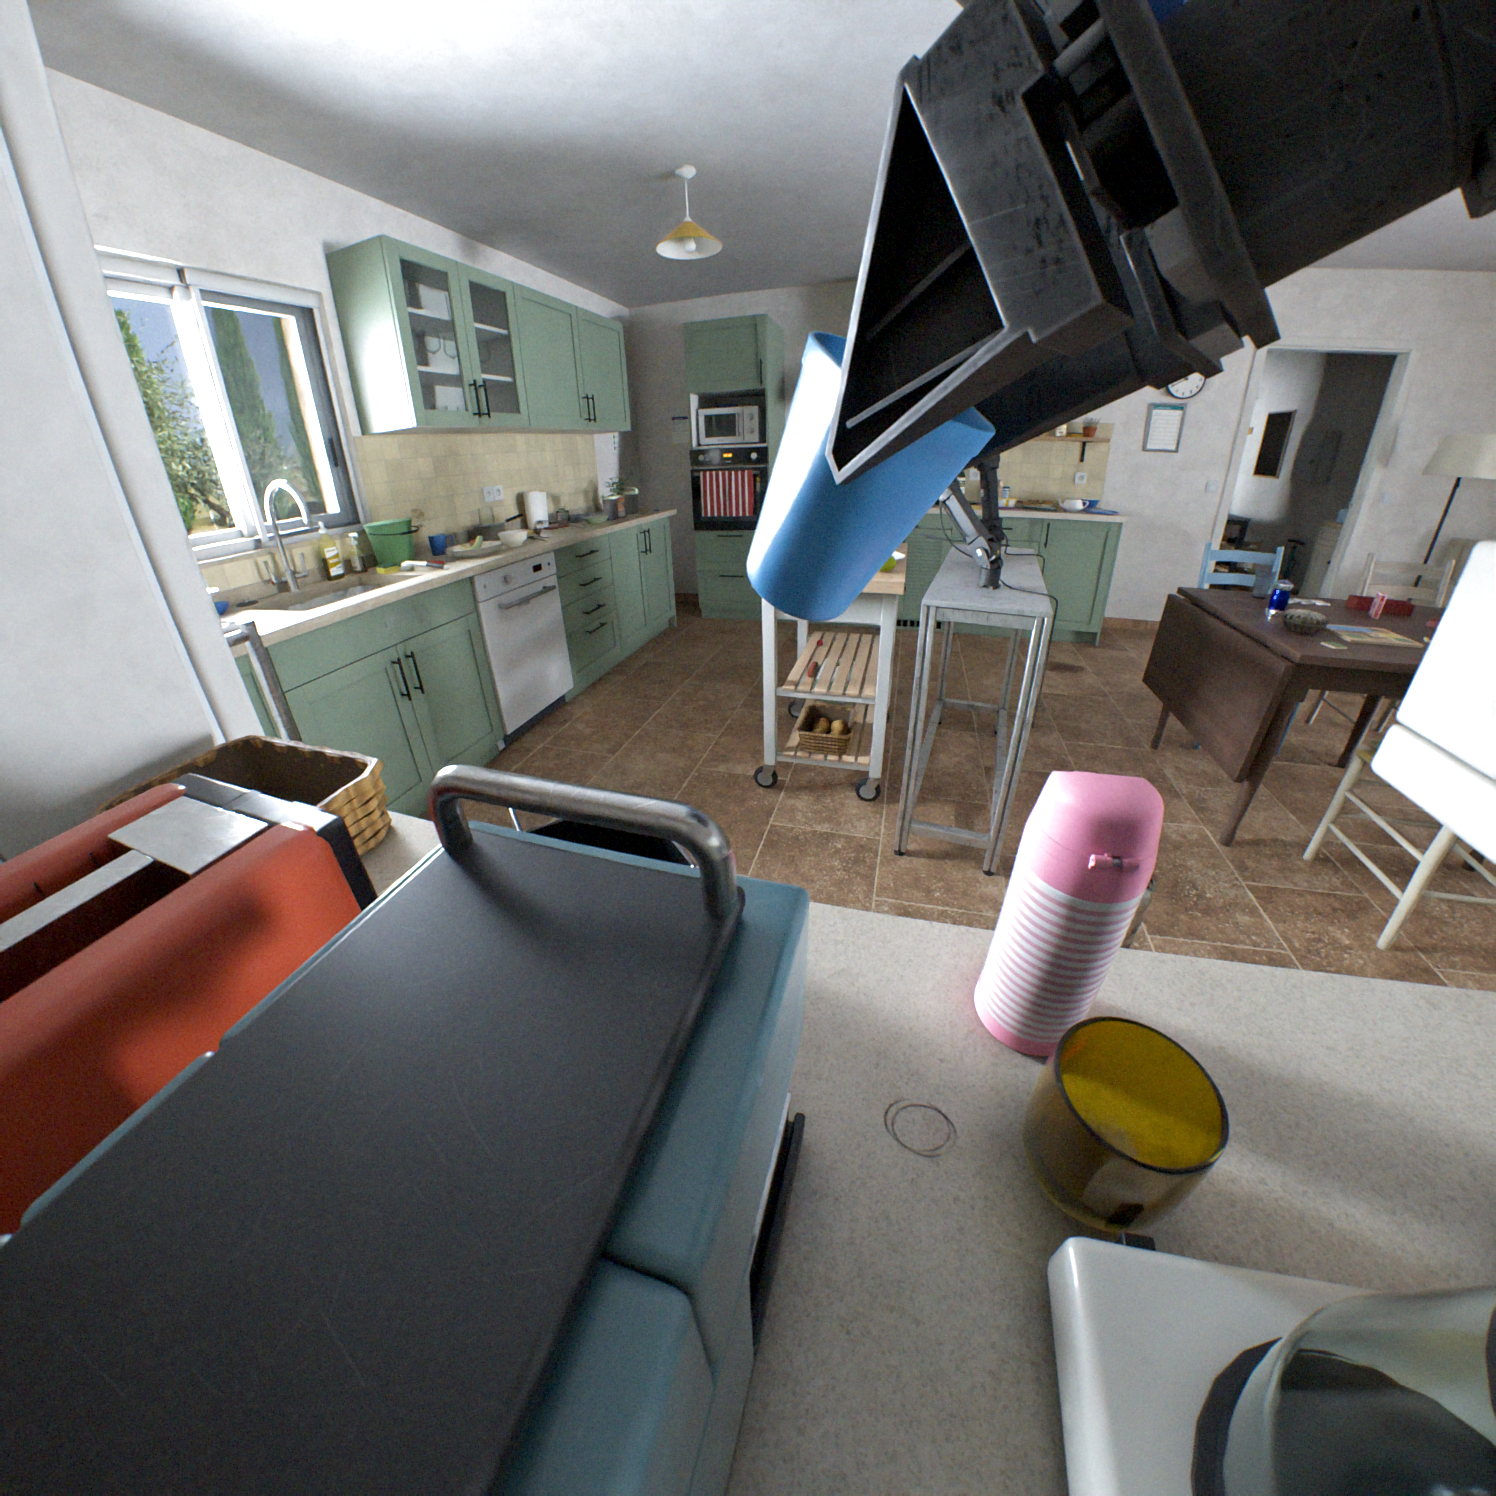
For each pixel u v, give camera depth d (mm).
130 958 179
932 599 1466
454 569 2094
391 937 134
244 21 1070
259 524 1871
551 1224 78
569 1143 90
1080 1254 194
